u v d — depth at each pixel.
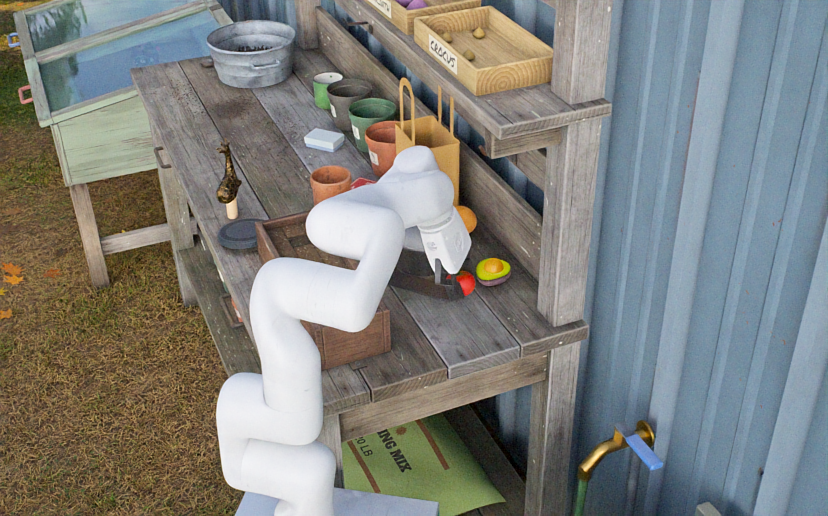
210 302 3.149
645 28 1.684
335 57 3.076
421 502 1.786
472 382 1.959
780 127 1.431
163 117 2.806
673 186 1.715
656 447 1.935
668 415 1.889
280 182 2.472
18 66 5.457
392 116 2.546
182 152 2.620
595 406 2.191
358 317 1.339
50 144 4.672
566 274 1.890
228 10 4.913
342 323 1.343
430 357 1.880
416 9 1.958
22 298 3.612
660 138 1.718
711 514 1.720
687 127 1.638
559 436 2.133
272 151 2.615
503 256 2.168
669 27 1.621
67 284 3.678
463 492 2.358
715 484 1.811
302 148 2.626
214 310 3.112
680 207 1.662
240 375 1.450
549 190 1.830
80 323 3.452
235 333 3.010
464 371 1.876
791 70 1.383
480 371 1.952
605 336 2.072
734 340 1.654
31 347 3.364
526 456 2.639
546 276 1.927
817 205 1.397
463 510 2.351
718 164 1.585
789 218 1.451
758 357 1.596
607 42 1.649
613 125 1.851
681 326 1.769
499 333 1.937
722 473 1.781
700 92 1.540
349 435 1.896
